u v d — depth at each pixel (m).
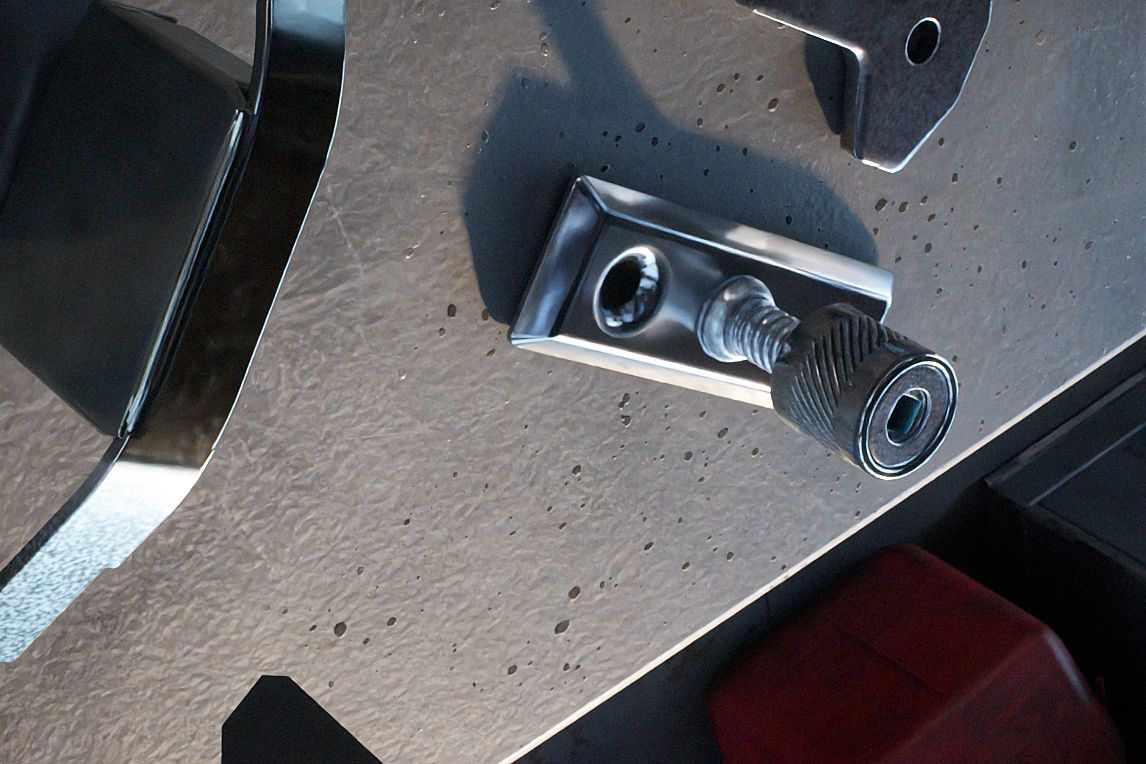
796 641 1.612
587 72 0.261
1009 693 1.553
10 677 0.245
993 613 1.591
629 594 0.296
